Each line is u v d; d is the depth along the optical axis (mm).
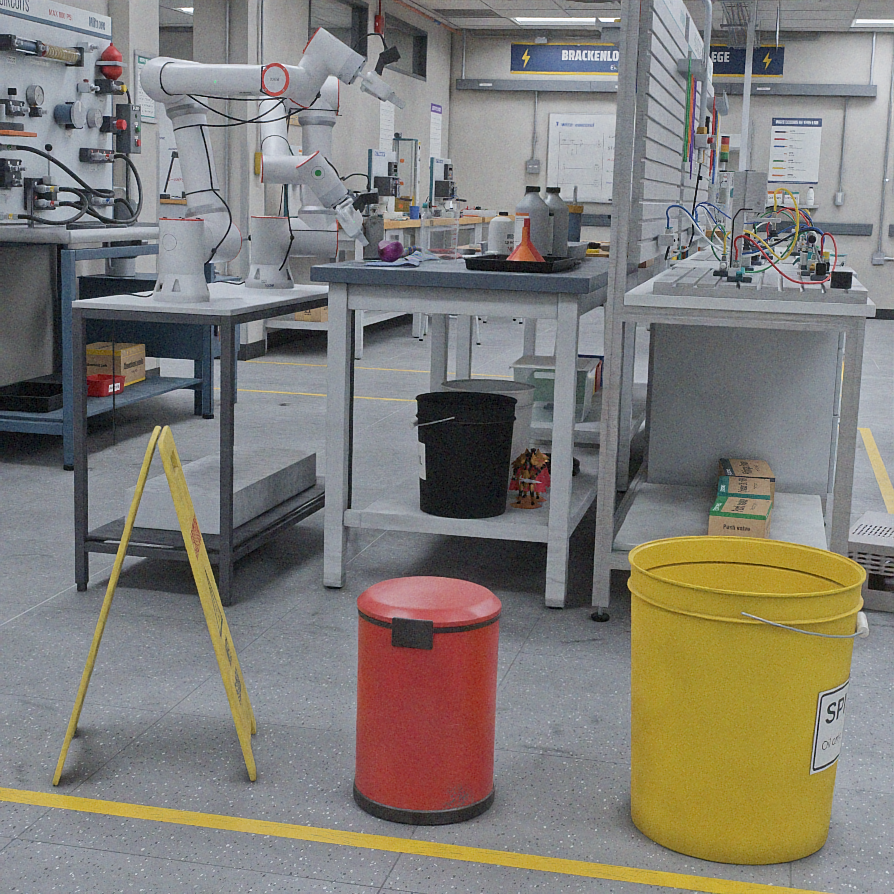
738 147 13547
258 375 8363
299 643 3459
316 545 4415
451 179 13339
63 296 5336
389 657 2455
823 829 2436
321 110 4377
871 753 2876
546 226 4156
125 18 7160
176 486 2596
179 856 2342
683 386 4477
